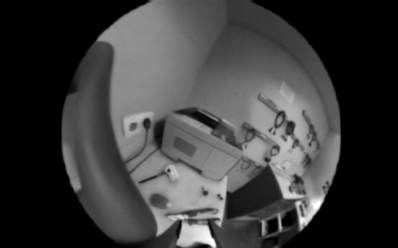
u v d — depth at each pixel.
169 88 0.384
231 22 0.228
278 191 0.363
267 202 0.391
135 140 0.315
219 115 0.709
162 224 0.119
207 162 0.325
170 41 0.170
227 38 0.379
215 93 0.646
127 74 0.135
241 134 0.711
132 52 0.094
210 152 0.302
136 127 0.256
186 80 0.489
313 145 0.357
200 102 0.712
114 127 0.176
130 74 0.145
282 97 0.452
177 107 0.589
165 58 0.226
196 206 0.226
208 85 0.635
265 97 0.506
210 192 0.302
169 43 0.176
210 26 0.214
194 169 0.391
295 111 0.427
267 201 0.400
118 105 0.163
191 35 0.212
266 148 0.676
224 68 0.537
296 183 0.452
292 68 0.256
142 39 0.081
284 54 0.222
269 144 0.632
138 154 0.303
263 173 0.710
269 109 0.546
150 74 0.222
